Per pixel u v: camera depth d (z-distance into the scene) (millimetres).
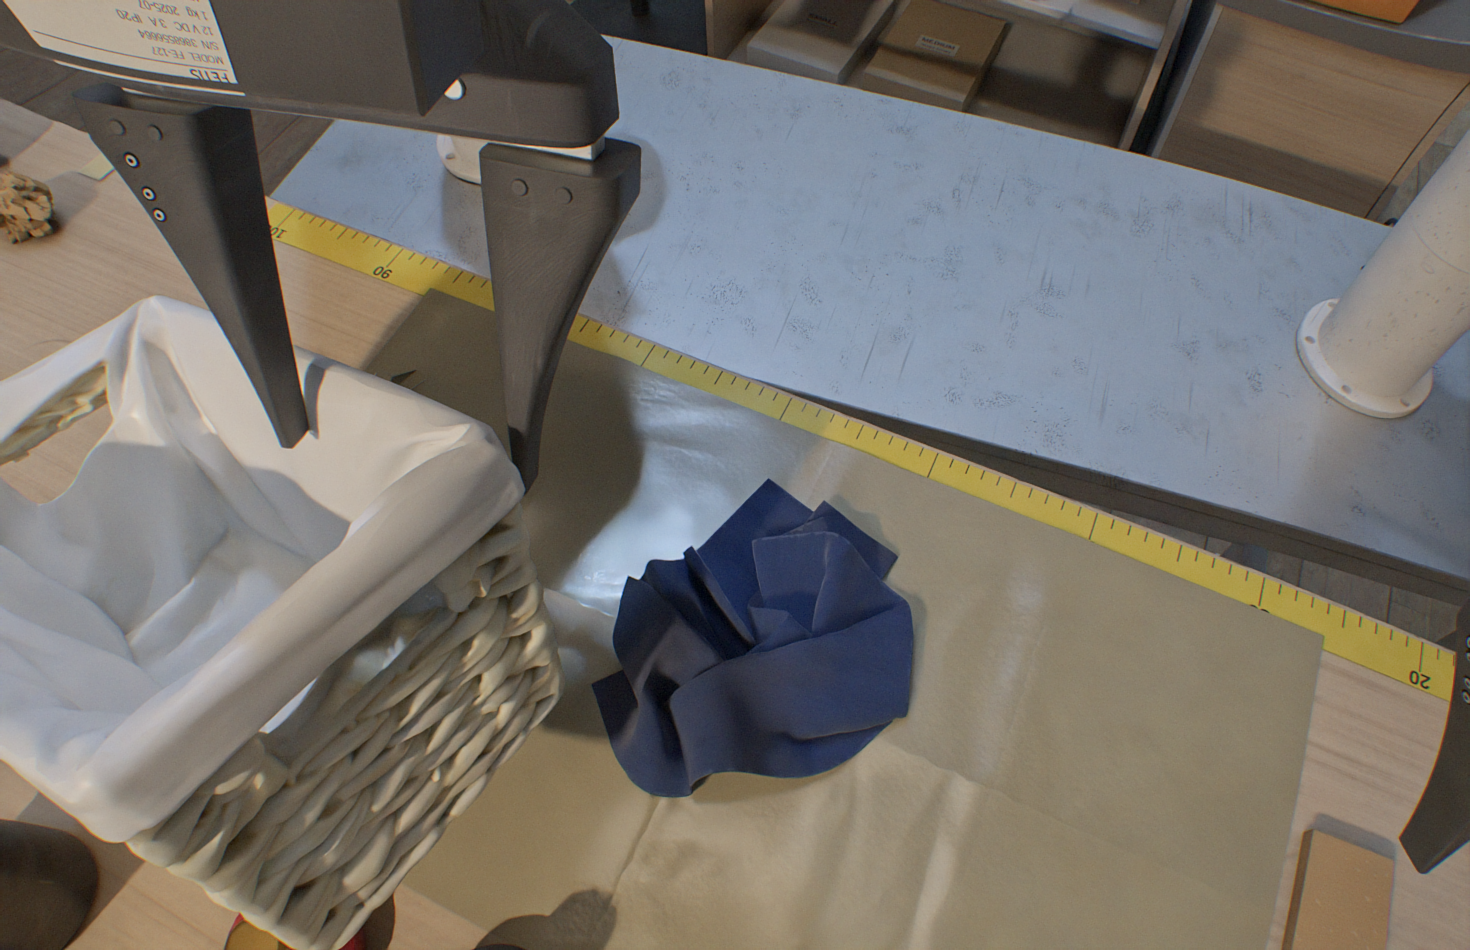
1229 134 1520
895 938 412
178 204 255
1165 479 691
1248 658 481
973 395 728
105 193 650
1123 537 517
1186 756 455
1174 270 799
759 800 441
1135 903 420
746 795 442
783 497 524
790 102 904
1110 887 423
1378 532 671
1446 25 1265
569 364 571
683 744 444
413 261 613
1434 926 414
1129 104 1924
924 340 756
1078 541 513
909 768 450
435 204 825
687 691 435
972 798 442
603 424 547
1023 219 827
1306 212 844
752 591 494
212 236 261
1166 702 468
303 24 155
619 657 465
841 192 841
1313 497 685
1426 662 480
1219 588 502
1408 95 1325
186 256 268
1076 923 416
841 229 818
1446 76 1286
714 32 1865
